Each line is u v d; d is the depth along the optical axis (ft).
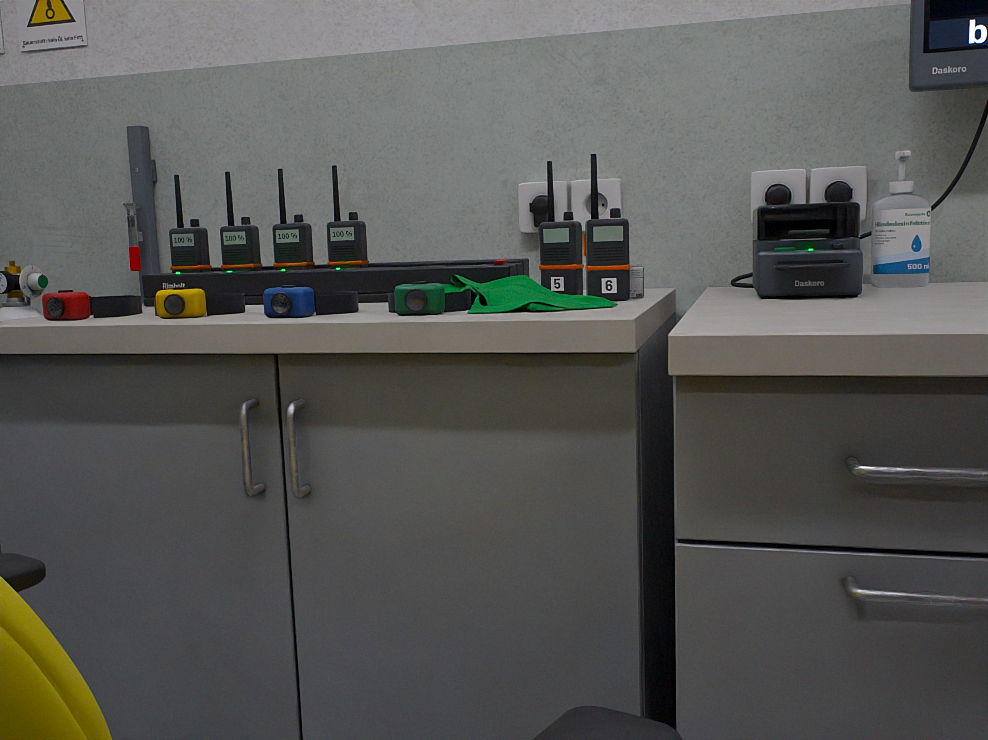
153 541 4.221
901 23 4.795
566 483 3.690
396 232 5.642
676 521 3.033
